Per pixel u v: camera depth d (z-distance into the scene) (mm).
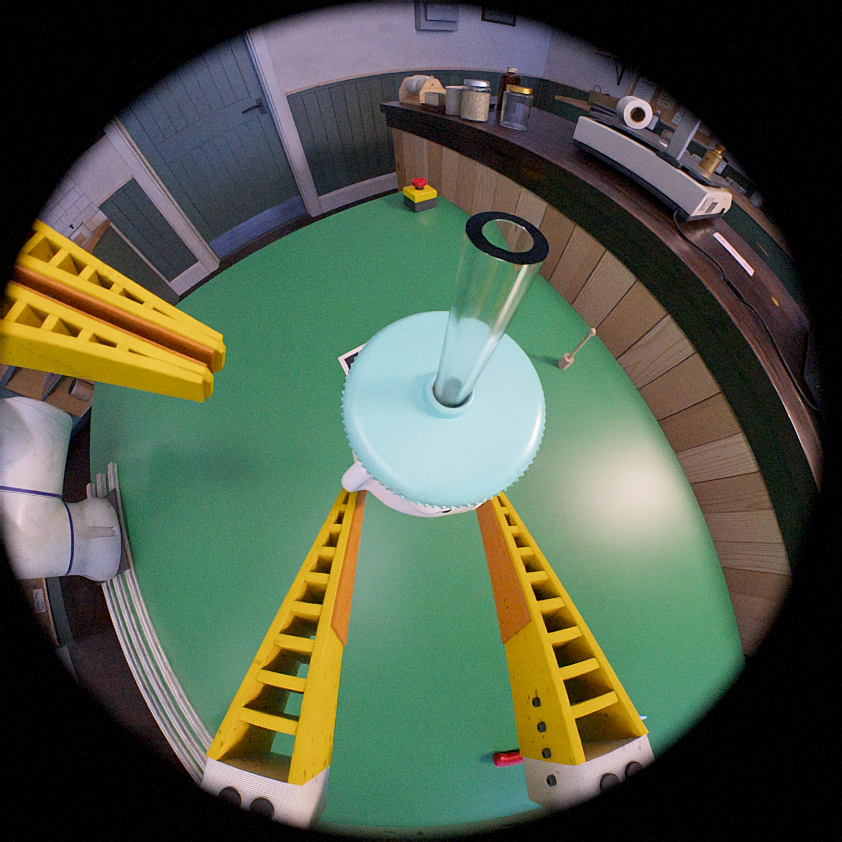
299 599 57
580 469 369
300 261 553
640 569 305
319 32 515
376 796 194
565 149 395
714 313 247
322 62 698
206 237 1470
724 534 345
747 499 278
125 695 668
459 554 347
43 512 194
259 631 318
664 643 248
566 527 344
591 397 403
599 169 360
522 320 458
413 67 876
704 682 189
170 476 409
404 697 277
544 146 394
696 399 368
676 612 264
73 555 232
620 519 337
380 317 477
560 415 398
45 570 172
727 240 296
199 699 261
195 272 1574
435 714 263
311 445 410
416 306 480
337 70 777
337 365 451
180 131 714
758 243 496
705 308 260
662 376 438
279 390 445
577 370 420
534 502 361
